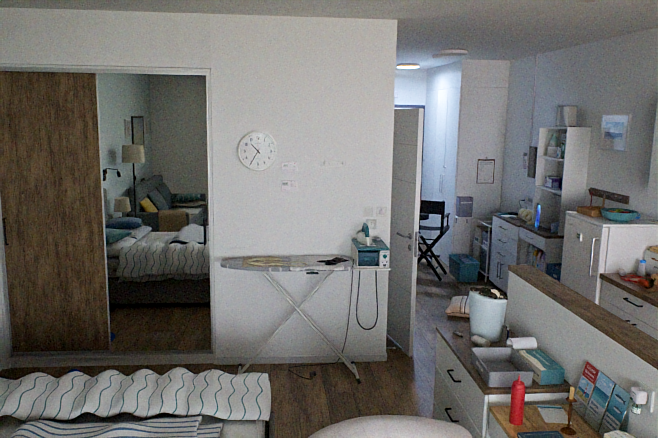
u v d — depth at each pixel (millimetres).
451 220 7705
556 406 2526
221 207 4484
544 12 3957
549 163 6078
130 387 2923
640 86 4723
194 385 3025
